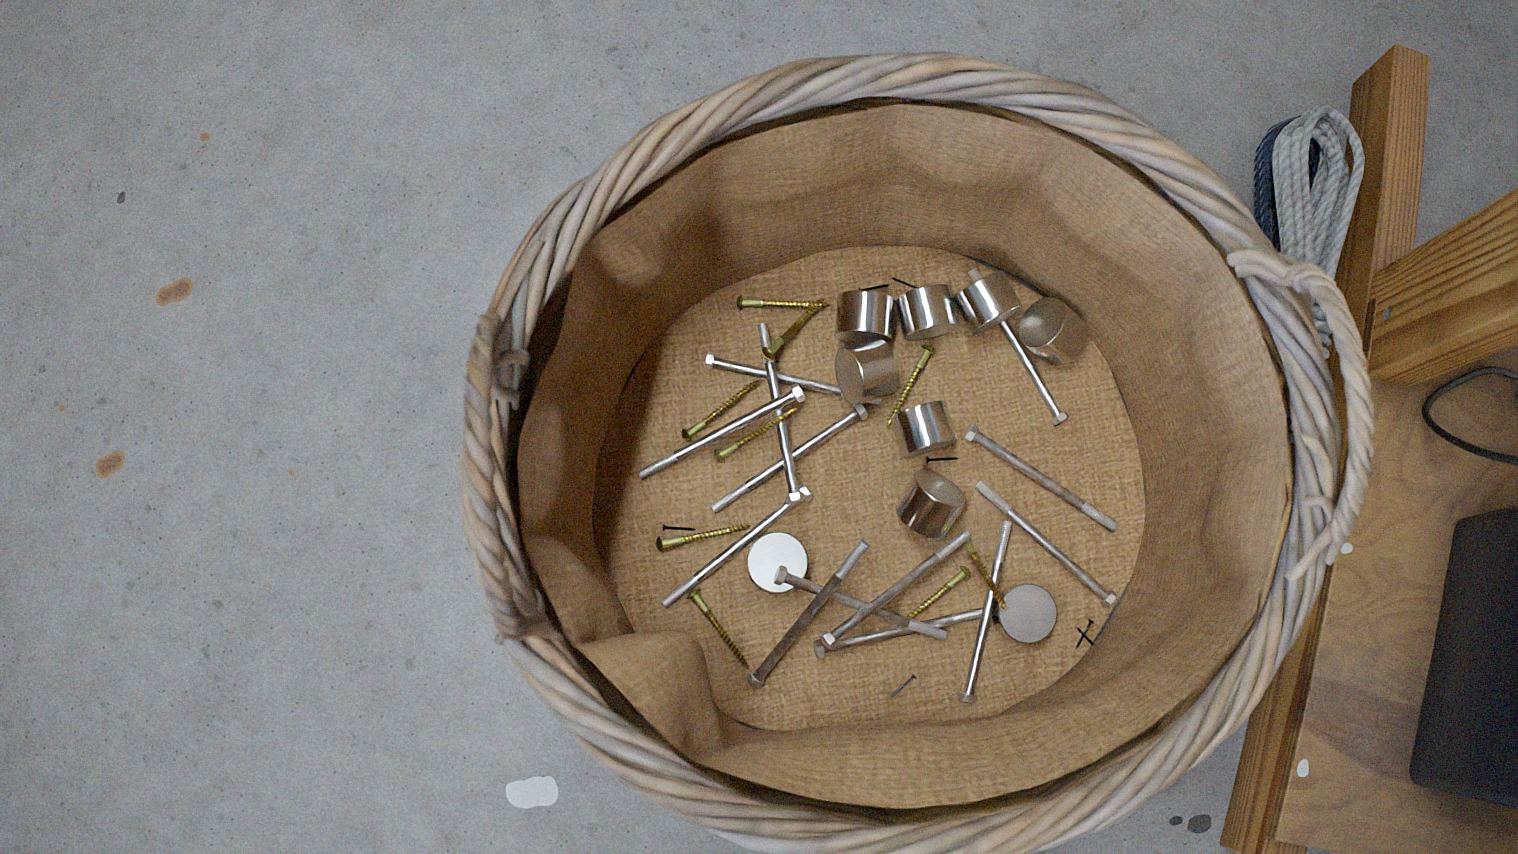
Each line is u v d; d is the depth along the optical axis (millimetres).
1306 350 738
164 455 983
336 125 1031
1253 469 783
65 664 953
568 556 769
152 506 976
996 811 731
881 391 950
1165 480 952
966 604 964
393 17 1048
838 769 734
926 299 953
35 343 994
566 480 787
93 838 931
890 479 978
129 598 963
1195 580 855
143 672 954
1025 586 935
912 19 1061
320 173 1024
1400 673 877
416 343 1004
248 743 949
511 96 1039
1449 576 880
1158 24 1069
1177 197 766
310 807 943
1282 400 775
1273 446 763
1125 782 698
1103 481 983
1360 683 875
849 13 1060
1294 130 962
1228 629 742
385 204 1021
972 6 1065
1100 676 875
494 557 629
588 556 902
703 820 686
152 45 1039
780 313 996
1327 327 943
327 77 1038
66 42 1038
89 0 1045
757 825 685
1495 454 805
